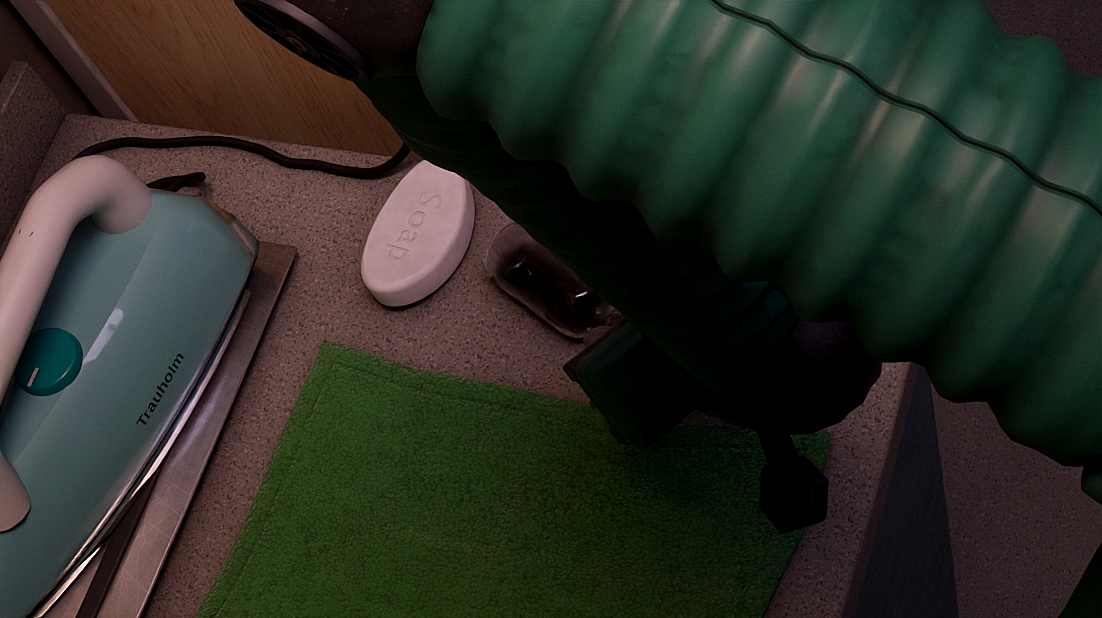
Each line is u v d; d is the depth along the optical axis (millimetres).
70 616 996
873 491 866
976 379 380
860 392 636
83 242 1055
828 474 882
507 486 951
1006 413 390
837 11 393
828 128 381
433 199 1059
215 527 1013
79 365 1001
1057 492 1645
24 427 991
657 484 916
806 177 385
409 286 1030
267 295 1079
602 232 555
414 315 1047
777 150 387
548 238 570
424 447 986
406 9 426
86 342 1010
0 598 978
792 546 863
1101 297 360
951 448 1726
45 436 986
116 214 1036
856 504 865
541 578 905
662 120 401
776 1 390
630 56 398
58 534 990
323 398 1030
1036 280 363
